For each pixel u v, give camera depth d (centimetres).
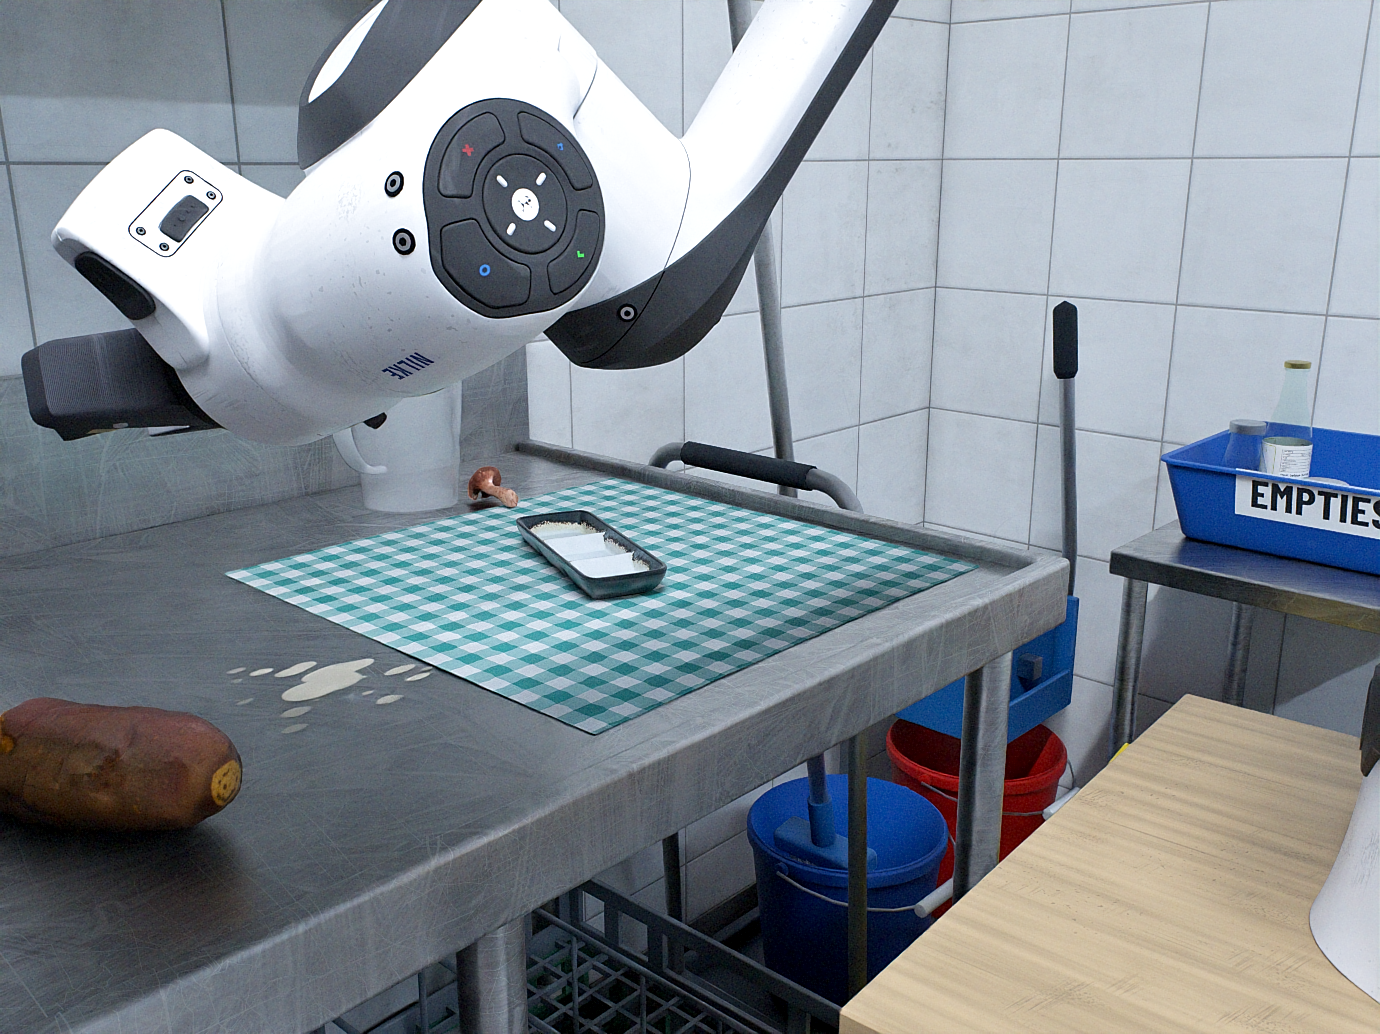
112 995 50.7
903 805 177.4
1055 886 68.1
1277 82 168.6
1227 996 59.4
